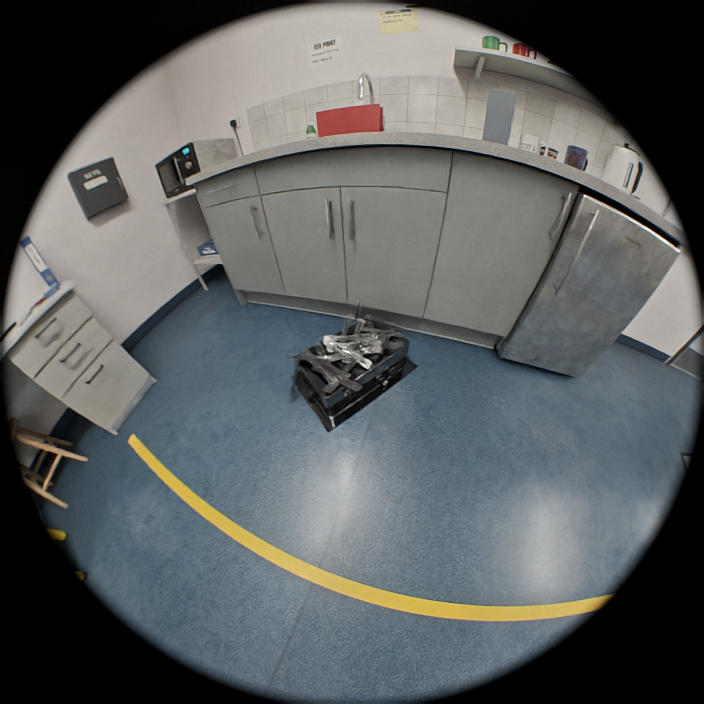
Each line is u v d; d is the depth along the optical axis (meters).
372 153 0.539
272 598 0.398
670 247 0.237
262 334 1.192
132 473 0.617
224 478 0.659
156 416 0.824
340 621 0.358
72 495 0.456
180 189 0.941
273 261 1.025
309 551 0.509
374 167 0.575
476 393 0.868
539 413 0.765
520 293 0.713
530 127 0.515
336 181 0.647
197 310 1.442
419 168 0.535
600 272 0.464
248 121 0.845
